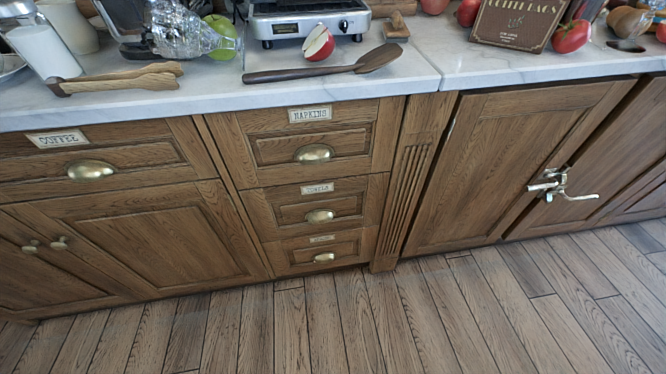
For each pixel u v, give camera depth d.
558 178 0.822
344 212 0.802
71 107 0.425
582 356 0.963
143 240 0.738
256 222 0.762
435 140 0.637
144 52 0.524
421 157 0.666
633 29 0.584
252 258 0.911
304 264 1.017
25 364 0.957
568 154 0.762
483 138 0.664
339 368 0.943
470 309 1.076
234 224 0.751
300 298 1.110
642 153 0.838
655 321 1.041
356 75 0.494
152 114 0.452
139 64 0.534
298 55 0.560
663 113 0.710
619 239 1.292
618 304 1.085
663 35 0.574
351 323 1.043
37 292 0.845
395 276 1.172
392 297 1.110
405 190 0.759
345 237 0.912
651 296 1.106
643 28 0.577
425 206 0.840
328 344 0.994
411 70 0.507
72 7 0.517
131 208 0.639
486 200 0.891
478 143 0.675
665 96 0.651
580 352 0.972
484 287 1.136
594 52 0.561
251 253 0.885
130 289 0.930
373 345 0.991
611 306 1.080
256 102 0.468
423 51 0.570
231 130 0.523
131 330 1.031
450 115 0.603
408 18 0.729
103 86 0.438
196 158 0.559
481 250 1.256
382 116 0.559
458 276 1.170
